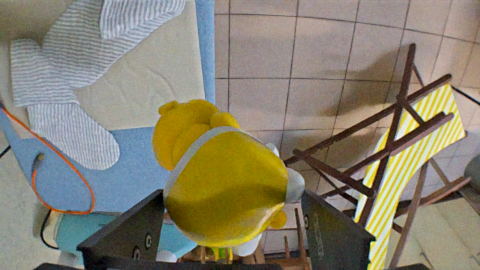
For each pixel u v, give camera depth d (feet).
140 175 1.245
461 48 3.908
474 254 4.246
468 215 5.230
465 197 5.776
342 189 5.101
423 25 3.660
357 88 4.235
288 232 6.261
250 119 4.397
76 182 1.242
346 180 3.335
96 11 0.809
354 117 4.554
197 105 0.543
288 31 3.644
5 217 1.123
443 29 3.702
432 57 3.989
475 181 5.372
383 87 4.260
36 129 1.016
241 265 0.214
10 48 0.839
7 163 1.188
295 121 4.492
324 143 4.251
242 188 0.350
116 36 0.789
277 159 0.424
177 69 0.976
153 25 0.862
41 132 1.038
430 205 5.663
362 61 3.970
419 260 4.371
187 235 0.375
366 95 4.323
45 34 0.837
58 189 1.261
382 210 3.683
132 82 0.986
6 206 1.144
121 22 0.750
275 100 4.243
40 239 1.415
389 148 3.021
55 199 1.301
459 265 4.098
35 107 0.925
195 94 1.039
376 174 3.085
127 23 0.756
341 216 0.289
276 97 4.215
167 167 0.567
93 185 1.260
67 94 0.890
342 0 3.425
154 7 0.751
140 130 1.108
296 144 4.766
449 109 3.299
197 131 0.502
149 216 0.361
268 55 3.823
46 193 1.273
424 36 3.767
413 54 3.669
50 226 1.554
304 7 3.463
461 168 5.801
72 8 0.790
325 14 3.532
